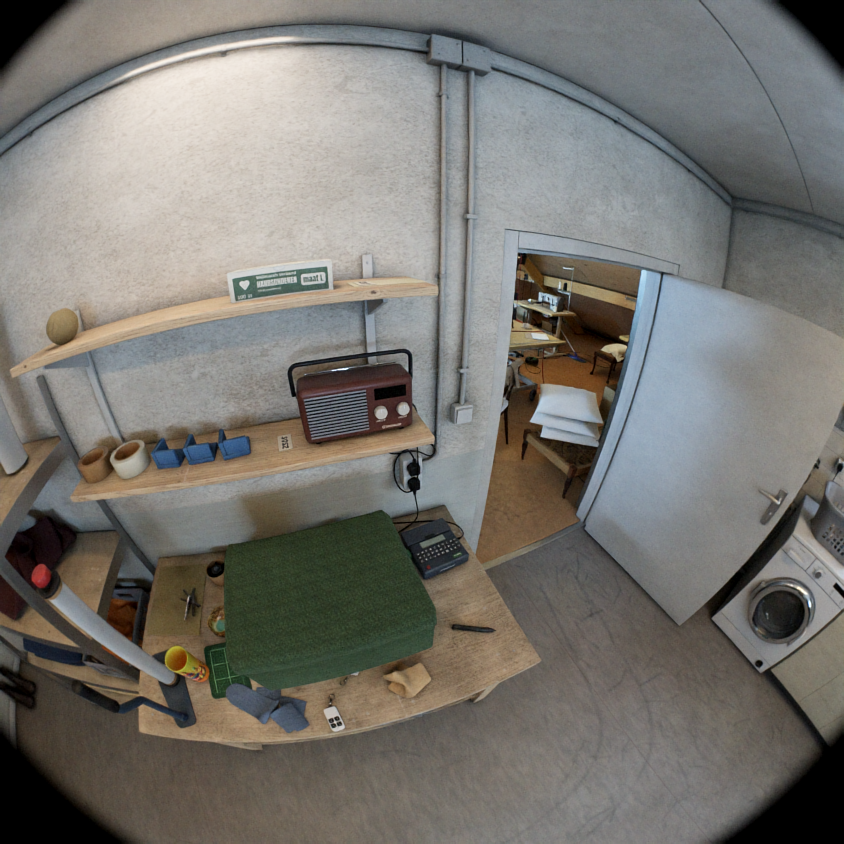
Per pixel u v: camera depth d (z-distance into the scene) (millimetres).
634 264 1043
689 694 790
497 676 635
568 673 1121
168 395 681
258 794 500
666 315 1219
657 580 1379
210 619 690
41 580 230
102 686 450
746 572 1232
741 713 505
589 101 663
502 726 922
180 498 816
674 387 1252
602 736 765
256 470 638
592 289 4595
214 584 833
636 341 1465
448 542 1013
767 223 943
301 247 660
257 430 779
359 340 819
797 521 783
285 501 965
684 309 1119
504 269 872
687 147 786
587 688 1023
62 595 267
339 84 488
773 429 781
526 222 818
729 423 989
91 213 396
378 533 723
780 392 739
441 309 838
